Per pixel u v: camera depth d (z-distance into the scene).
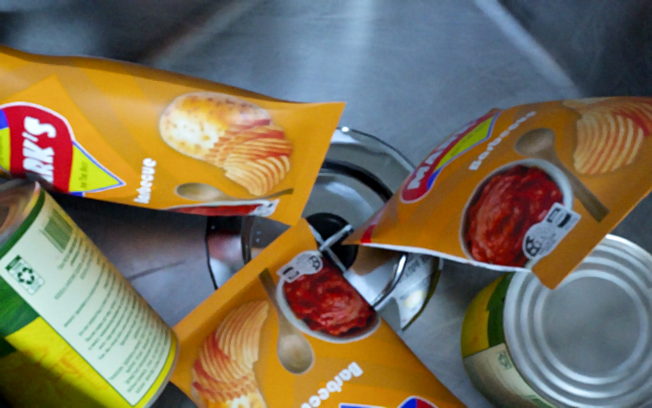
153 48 0.479
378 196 0.487
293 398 0.396
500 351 0.368
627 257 0.365
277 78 0.486
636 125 0.326
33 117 0.350
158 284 0.456
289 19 0.496
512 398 0.396
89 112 0.348
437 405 0.406
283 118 0.359
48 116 0.349
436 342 0.452
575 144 0.329
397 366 0.412
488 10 0.499
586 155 0.323
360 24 0.496
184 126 0.354
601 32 0.442
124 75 0.348
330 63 0.489
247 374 0.403
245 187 0.387
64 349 0.360
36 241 0.352
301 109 0.358
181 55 0.487
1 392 0.374
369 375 0.403
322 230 0.521
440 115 0.483
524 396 0.374
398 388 0.404
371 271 0.477
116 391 0.375
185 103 0.351
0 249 0.341
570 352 0.355
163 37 0.479
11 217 0.362
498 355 0.373
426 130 0.481
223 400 0.404
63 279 0.359
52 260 0.356
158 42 0.479
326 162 0.476
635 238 0.468
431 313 0.455
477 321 0.411
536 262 0.306
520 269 0.317
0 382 0.366
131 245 0.461
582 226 0.305
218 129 0.357
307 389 0.398
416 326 0.453
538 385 0.351
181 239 0.462
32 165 0.373
